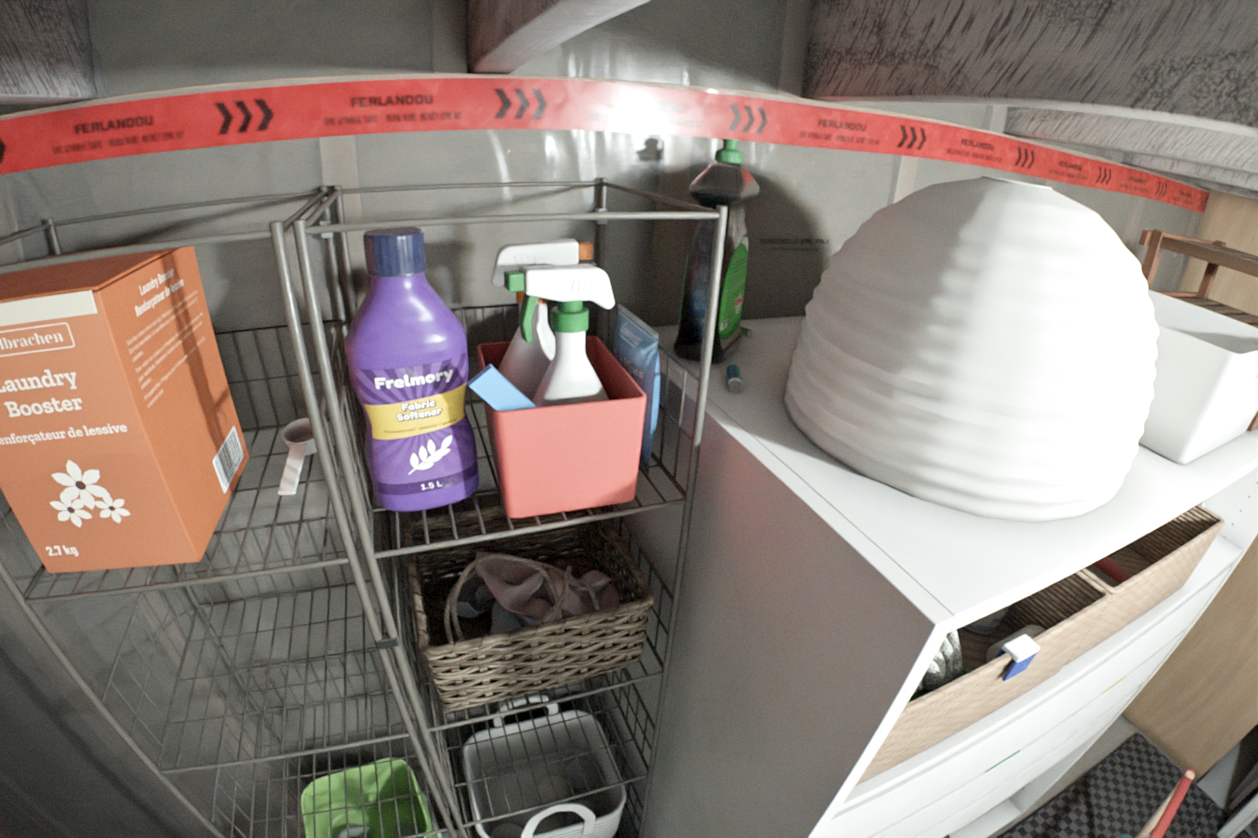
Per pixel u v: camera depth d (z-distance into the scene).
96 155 0.486
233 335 0.618
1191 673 1.356
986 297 0.391
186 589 0.744
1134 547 0.791
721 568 0.596
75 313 0.334
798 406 0.545
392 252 0.439
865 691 0.395
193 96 0.499
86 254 0.305
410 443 0.511
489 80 0.599
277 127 0.546
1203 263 1.258
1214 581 0.777
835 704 0.431
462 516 0.804
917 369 0.425
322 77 0.542
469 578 0.807
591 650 0.680
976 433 0.411
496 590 0.735
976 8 0.475
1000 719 0.547
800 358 0.555
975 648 0.635
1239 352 0.575
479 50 0.510
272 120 0.540
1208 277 0.769
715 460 0.577
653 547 0.780
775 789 0.536
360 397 0.486
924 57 0.550
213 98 0.508
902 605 0.353
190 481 0.461
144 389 0.396
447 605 0.750
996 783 0.772
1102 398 0.381
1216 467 0.503
